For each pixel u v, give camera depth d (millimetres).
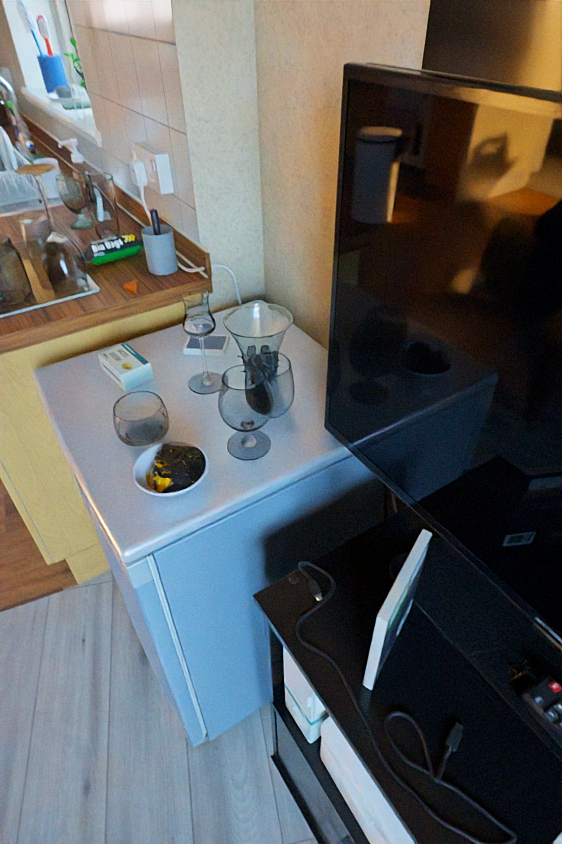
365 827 780
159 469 790
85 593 1620
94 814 1193
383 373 710
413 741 589
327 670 650
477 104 452
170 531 758
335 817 874
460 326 562
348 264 687
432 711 612
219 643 1026
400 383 687
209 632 980
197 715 1167
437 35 697
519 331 501
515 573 633
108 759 1276
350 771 753
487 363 549
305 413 950
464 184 493
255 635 1092
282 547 952
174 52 980
